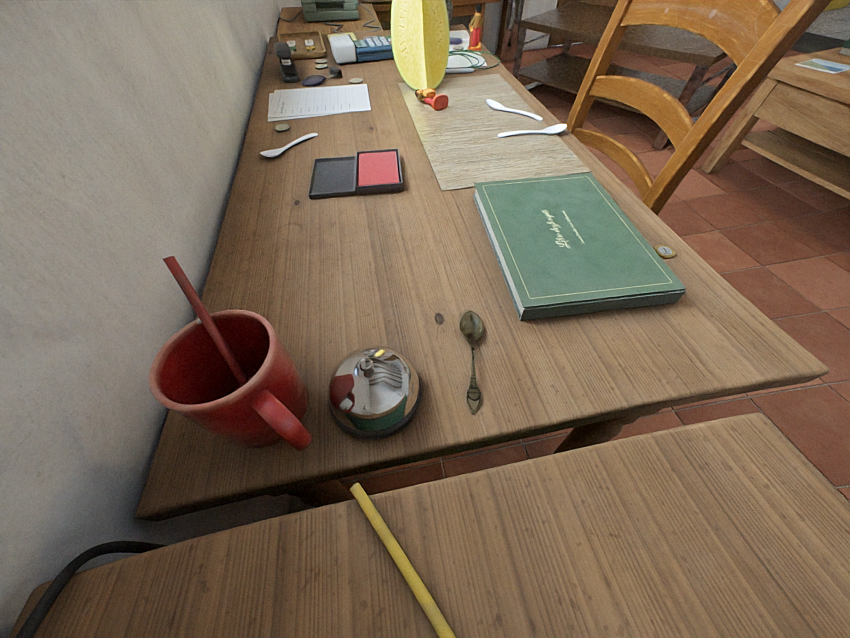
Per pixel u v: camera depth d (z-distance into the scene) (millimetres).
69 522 234
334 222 479
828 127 1447
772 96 1598
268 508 505
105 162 313
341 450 286
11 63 257
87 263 275
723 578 194
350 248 444
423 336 357
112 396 275
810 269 1433
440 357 341
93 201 292
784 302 1330
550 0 3072
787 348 341
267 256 438
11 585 204
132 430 288
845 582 196
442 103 696
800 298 1341
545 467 229
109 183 312
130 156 345
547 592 190
